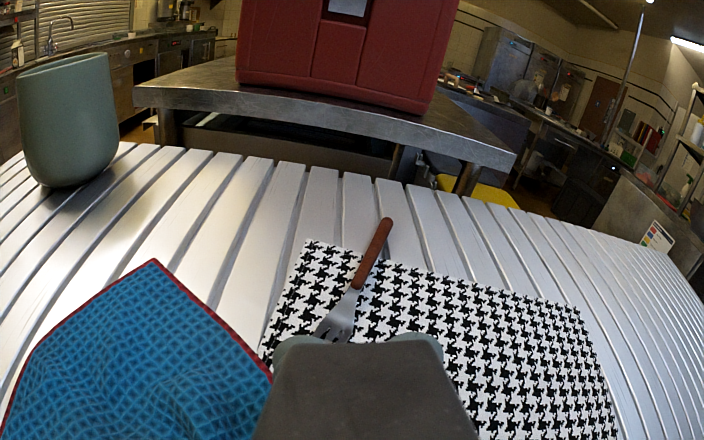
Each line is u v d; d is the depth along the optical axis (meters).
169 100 0.421
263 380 0.169
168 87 0.407
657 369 0.196
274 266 0.257
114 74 1.757
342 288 0.251
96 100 0.244
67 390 0.108
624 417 0.152
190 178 0.352
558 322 0.254
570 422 0.158
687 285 0.406
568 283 0.316
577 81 4.101
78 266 0.203
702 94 0.560
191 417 0.122
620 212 1.187
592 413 0.162
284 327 0.208
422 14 0.370
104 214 0.258
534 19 4.208
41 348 0.125
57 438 0.078
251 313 0.213
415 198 0.409
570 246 0.399
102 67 0.239
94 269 0.201
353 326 0.218
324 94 0.464
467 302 0.262
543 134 2.367
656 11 1.475
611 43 3.168
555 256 0.363
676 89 2.149
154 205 0.289
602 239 0.460
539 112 2.680
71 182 0.257
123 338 0.157
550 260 0.352
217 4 4.220
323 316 0.224
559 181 2.728
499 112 1.257
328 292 0.244
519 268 0.322
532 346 0.225
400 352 0.053
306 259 0.271
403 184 1.535
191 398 0.132
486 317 0.249
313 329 0.212
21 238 0.193
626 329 0.255
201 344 0.178
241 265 0.250
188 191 0.322
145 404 0.132
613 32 3.038
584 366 0.207
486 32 4.423
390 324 0.228
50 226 0.220
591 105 3.987
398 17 0.376
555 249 0.380
